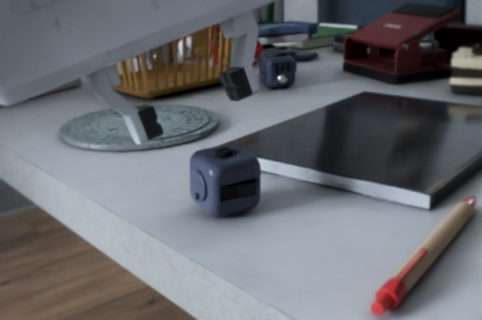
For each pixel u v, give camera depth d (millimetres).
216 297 303
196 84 693
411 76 703
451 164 408
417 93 656
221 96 673
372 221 351
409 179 384
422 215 356
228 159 355
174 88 672
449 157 422
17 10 301
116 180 431
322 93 670
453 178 384
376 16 1252
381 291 262
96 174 444
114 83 329
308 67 823
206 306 313
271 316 271
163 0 325
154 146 496
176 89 675
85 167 460
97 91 326
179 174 438
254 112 601
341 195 390
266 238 335
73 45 311
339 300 273
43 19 304
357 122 515
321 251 318
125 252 374
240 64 358
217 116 569
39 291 1737
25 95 306
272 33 886
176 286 333
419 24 715
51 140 532
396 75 697
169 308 1635
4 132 563
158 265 344
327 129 498
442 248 304
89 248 1991
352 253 315
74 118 581
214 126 539
